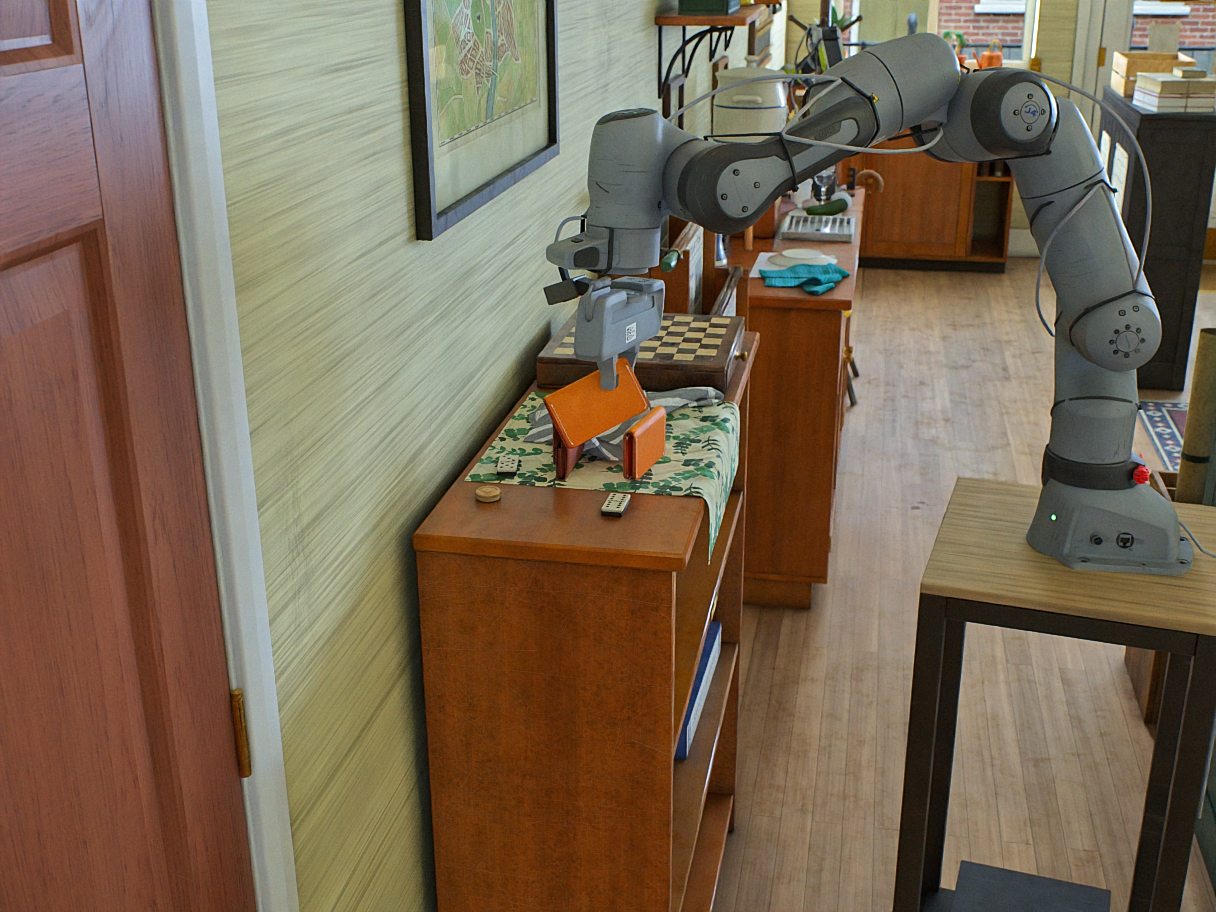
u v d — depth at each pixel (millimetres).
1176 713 2173
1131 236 5365
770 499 3679
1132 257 1769
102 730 1052
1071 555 1898
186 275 1127
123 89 1018
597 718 1727
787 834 2842
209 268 1139
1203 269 7489
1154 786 2227
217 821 1249
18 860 953
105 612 1047
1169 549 1872
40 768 973
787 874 2721
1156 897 1880
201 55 1098
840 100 1598
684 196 1545
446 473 1871
